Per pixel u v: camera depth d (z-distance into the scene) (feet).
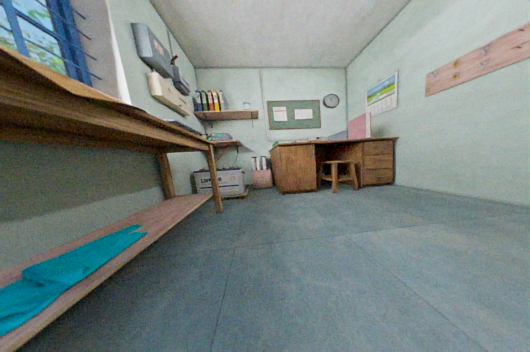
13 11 1.322
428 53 3.046
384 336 0.740
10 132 0.976
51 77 0.504
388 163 3.922
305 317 0.852
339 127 5.890
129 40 2.266
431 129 3.151
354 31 3.969
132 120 0.984
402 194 3.175
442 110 2.934
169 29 3.560
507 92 2.175
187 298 1.024
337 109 5.777
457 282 1.011
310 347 0.716
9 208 1.006
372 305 0.895
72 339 0.818
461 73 2.596
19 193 1.055
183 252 1.572
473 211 2.108
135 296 1.068
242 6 3.144
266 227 2.032
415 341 0.713
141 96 2.377
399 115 3.793
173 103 2.999
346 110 5.823
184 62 4.254
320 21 3.611
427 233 1.628
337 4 3.232
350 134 4.253
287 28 3.744
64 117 0.635
